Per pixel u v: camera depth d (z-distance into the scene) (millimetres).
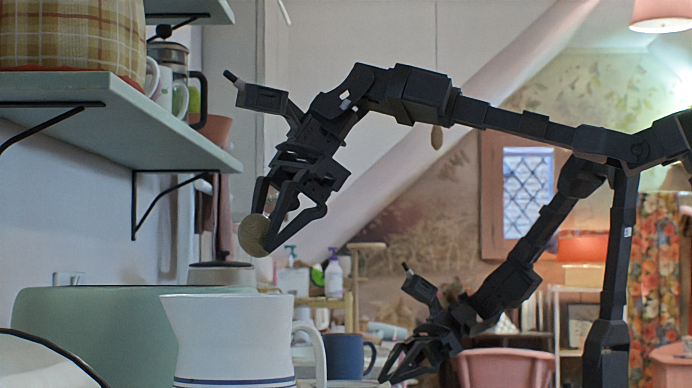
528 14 4543
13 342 1015
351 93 1273
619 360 1790
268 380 1051
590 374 1756
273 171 1312
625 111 7547
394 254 7564
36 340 1055
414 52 4556
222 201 2587
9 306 1529
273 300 1061
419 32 4560
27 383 902
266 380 1050
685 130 1205
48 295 1263
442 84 1243
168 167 2178
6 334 1050
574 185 1797
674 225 7215
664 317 7153
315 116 1286
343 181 1221
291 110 1258
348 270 7459
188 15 2108
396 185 6587
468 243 7544
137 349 1252
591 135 1210
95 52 1305
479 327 1888
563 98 7572
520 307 7386
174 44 2001
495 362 6383
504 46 4540
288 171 1294
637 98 7549
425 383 7502
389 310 7543
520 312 7387
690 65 7180
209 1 2018
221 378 1041
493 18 4549
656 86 7547
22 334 1057
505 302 1881
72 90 1267
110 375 1250
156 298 1259
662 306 7162
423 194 7579
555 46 6750
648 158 1191
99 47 1310
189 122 2129
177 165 2138
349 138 4548
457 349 1819
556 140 1236
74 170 1833
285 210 1229
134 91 1375
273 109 1241
